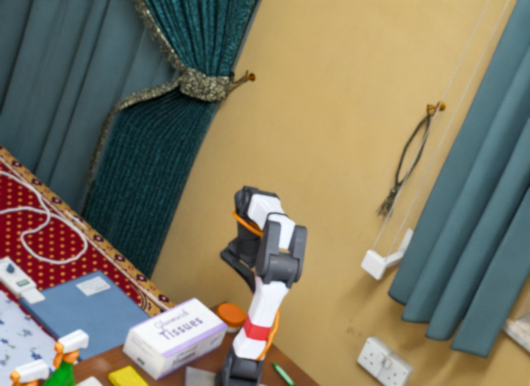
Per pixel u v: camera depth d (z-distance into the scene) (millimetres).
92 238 4432
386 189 3952
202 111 4147
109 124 4496
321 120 4045
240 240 3606
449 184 3586
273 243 3310
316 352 4236
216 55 4040
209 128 4319
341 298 4133
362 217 4025
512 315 3779
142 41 4297
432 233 3655
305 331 4246
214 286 4443
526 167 3426
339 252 4103
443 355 3947
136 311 4206
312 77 4033
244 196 3541
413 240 3686
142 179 4351
